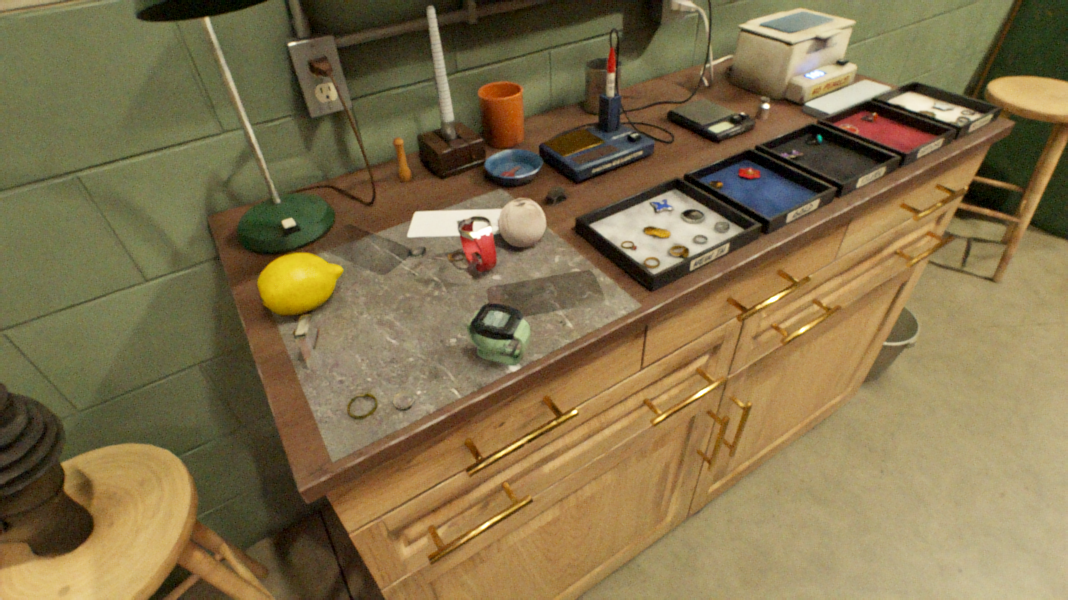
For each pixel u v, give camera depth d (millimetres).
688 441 1053
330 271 699
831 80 1117
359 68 913
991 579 1263
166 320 969
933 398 1645
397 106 984
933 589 1253
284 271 663
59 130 746
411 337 667
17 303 831
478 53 1011
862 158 932
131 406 1021
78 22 698
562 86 1151
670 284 720
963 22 1905
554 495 859
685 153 985
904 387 1681
